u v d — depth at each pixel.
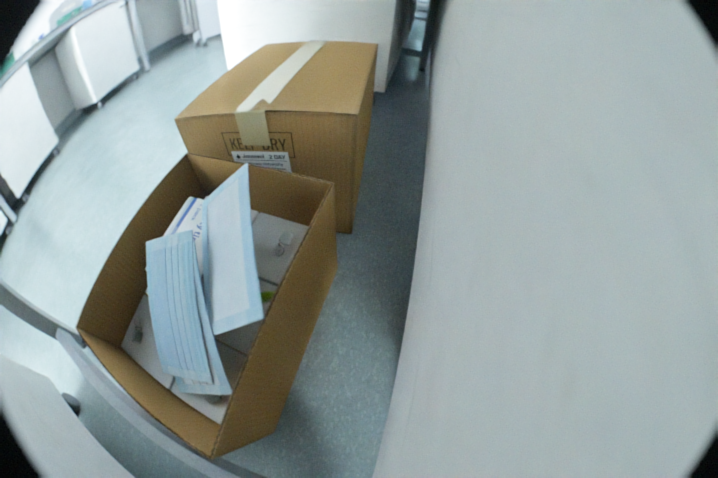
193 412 0.220
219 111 0.312
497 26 0.121
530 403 0.053
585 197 0.052
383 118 0.781
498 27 0.120
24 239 0.402
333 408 0.353
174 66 1.261
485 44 0.151
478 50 0.172
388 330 0.431
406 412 0.182
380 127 0.750
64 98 0.802
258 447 0.300
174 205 0.341
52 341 0.274
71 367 0.266
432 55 0.777
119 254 0.244
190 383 0.235
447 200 0.234
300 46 0.494
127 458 0.207
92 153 0.702
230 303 0.234
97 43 0.649
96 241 0.466
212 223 0.284
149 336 0.268
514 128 0.103
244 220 0.250
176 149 0.674
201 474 0.246
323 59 0.431
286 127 0.329
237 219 0.260
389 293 0.469
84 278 0.401
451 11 0.364
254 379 0.209
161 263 0.252
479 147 0.157
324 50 0.470
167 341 0.240
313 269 0.321
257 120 0.317
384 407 0.359
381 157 0.669
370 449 0.317
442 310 0.174
